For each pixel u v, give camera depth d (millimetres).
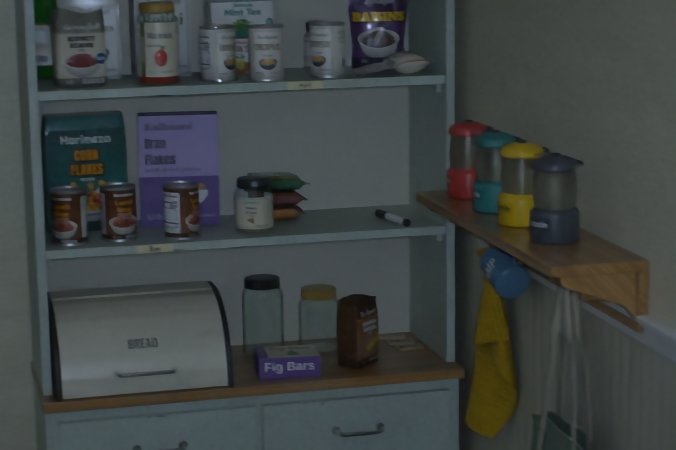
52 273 3708
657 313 2718
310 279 3855
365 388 3610
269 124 3766
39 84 3492
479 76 3498
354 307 3600
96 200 3604
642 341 2763
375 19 3683
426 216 3723
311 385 3547
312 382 3546
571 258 2752
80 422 3451
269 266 3825
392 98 3825
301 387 3542
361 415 3597
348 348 3622
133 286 3657
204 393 3493
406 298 3919
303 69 3714
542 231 2859
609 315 2861
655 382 2742
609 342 2917
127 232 3497
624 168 2810
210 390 3495
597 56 2892
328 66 3528
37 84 3492
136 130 3697
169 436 3502
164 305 3549
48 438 3461
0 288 3712
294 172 3800
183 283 3679
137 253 3464
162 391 3488
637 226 2774
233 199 3777
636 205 2772
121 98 3676
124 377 3421
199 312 3543
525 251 2811
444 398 3637
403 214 3750
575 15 2976
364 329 3620
